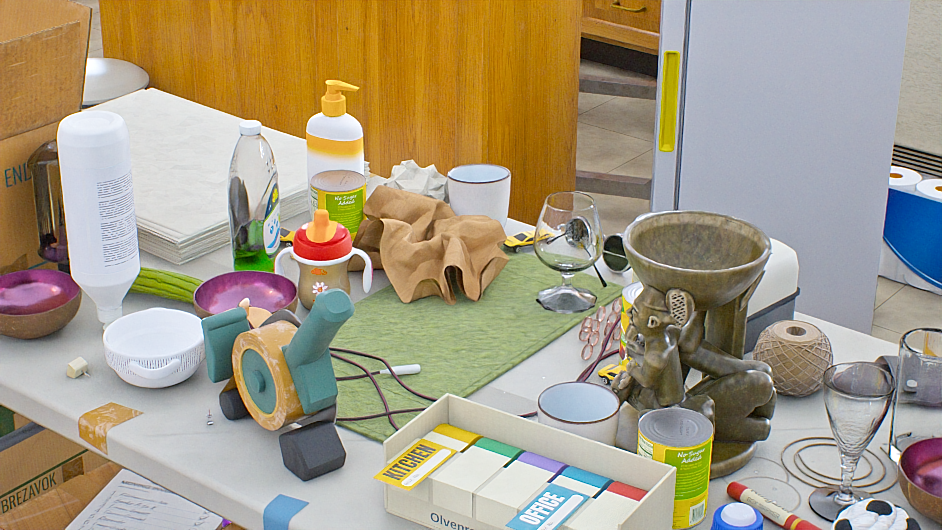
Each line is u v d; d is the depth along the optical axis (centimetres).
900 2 312.1
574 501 168.4
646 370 178.5
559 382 202.6
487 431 181.7
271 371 182.4
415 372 202.6
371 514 177.3
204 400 198.1
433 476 172.6
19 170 216.4
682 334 186.1
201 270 229.1
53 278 217.3
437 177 240.4
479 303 220.0
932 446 182.0
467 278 221.7
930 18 429.2
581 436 178.1
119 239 204.6
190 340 205.8
